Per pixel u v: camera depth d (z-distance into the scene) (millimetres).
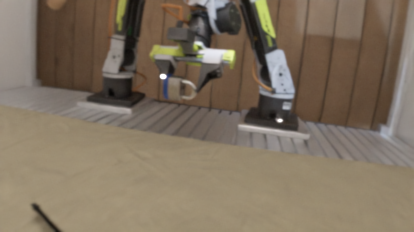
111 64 755
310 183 426
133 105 761
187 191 373
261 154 535
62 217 278
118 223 285
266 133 666
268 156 528
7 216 259
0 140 448
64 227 262
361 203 369
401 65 730
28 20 896
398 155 591
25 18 891
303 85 1319
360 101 1281
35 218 266
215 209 337
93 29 1455
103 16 1424
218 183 405
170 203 340
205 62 536
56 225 241
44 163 393
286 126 670
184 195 362
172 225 296
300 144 617
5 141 447
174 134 624
